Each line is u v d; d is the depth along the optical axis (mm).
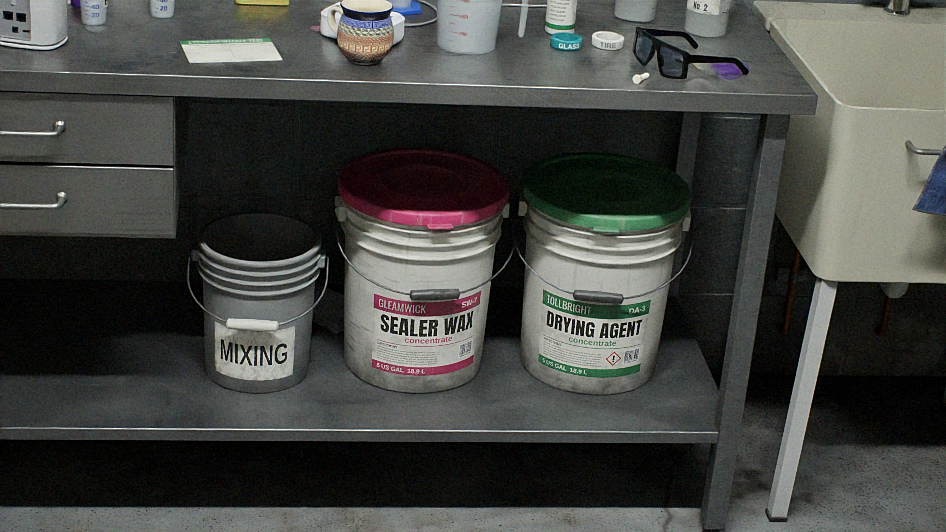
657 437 3204
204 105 3489
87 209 2861
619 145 3622
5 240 3569
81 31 2921
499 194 3177
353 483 3392
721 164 3666
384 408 3204
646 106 2874
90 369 3254
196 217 3594
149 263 3625
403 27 2979
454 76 2855
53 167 2823
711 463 3256
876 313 3864
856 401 3826
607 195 3221
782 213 3348
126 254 3611
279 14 3078
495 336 3486
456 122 3561
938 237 3120
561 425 3195
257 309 3137
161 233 2893
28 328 3377
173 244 3612
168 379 3242
